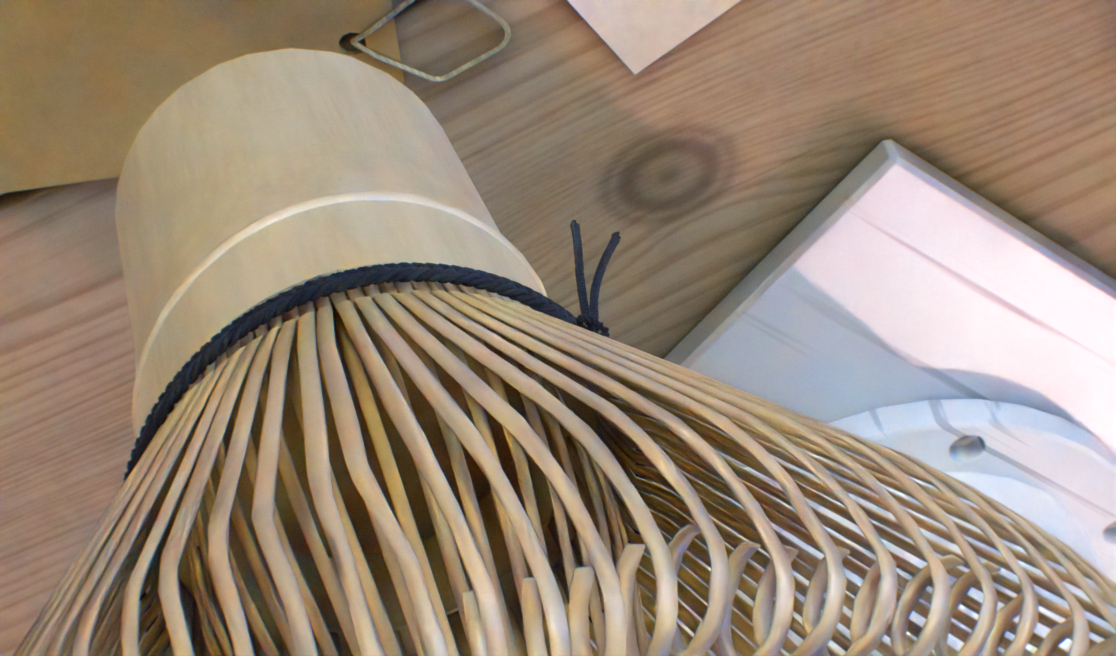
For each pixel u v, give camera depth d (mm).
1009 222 475
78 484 493
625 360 98
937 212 466
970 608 107
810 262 470
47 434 482
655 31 433
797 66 446
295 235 137
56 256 450
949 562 76
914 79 453
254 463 121
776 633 71
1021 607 79
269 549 76
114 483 495
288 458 119
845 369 493
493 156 449
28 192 440
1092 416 515
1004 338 494
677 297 483
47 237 446
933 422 496
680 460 130
